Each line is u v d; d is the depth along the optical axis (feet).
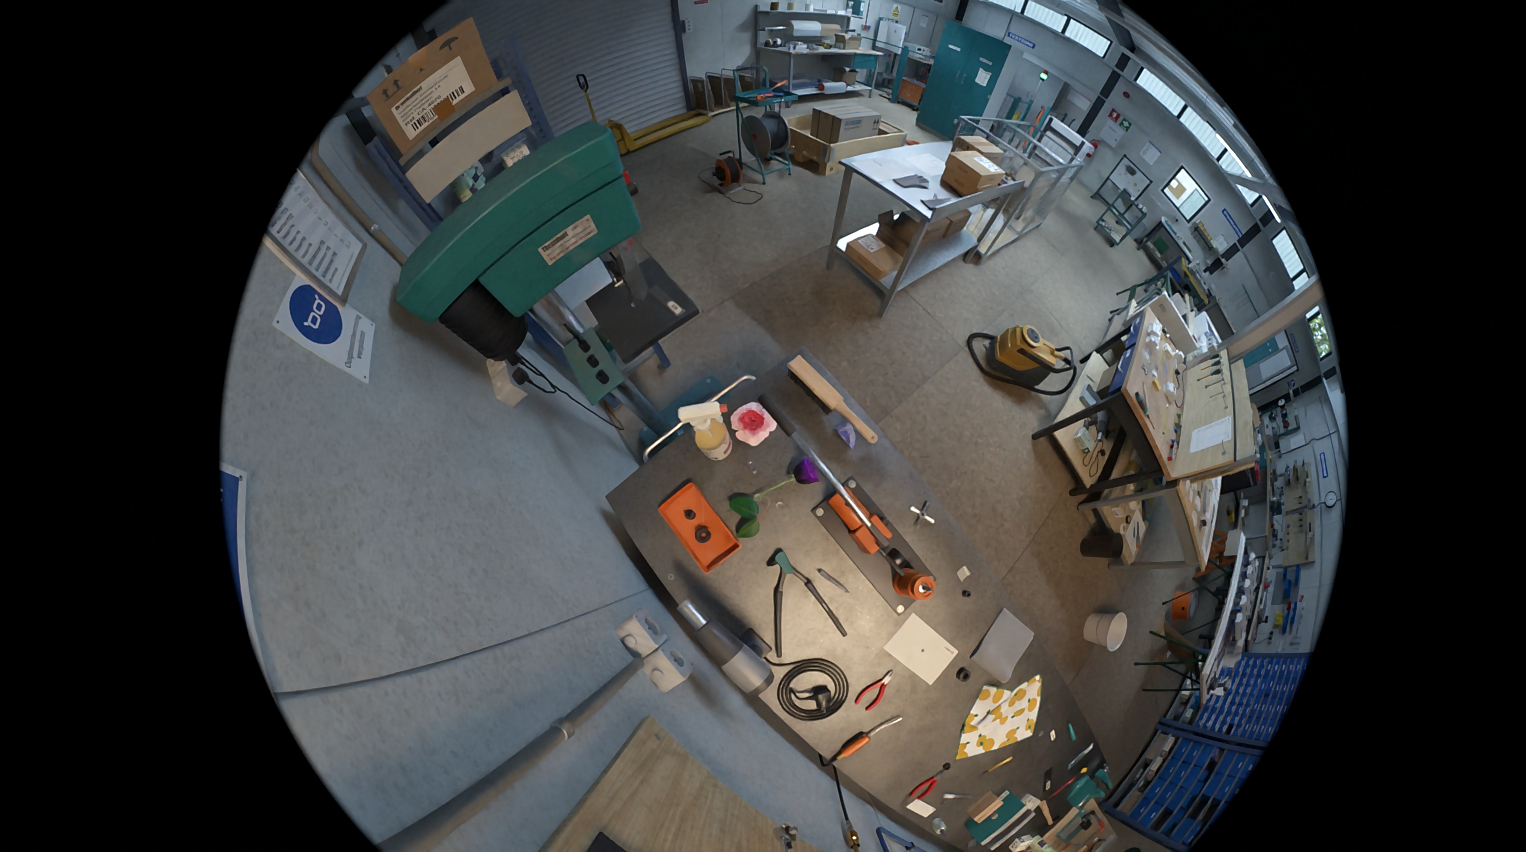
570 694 0.975
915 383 6.177
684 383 6.019
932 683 2.346
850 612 2.501
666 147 8.310
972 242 6.336
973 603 2.524
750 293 6.551
